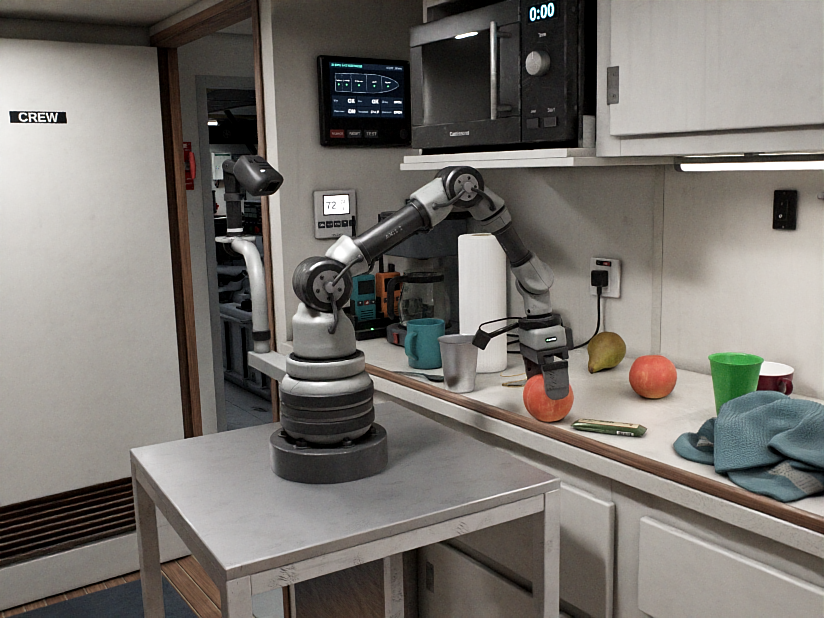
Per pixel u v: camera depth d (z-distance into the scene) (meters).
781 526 0.959
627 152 1.362
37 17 2.451
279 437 1.242
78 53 2.467
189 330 2.801
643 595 1.152
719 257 1.586
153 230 2.667
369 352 1.913
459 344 1.516
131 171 2.602
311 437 1.187
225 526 1.039
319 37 2.021
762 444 1.097
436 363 1.734
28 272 2.455
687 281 1.653
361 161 2.131
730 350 1.588
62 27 2.537
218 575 0.959
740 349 1.570
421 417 1.480
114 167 2.570
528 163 1.459
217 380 2.968
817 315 1.434
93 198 2.543
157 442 2.757
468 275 1.659
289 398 1.190
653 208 1.703
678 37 1.236
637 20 1.295
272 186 1.488
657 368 1.445
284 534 1.012
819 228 1.414
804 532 0.935
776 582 0.974
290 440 1.227
